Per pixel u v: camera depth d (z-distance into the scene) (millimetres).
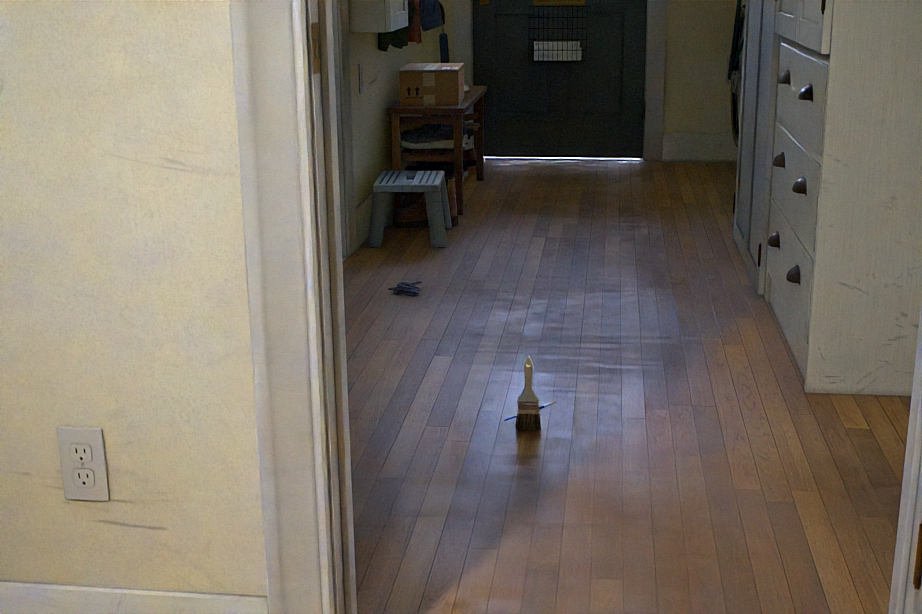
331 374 1651
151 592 1752
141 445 1693
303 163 1531
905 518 1623
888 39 2680
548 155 6407
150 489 1711
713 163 6242
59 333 1659
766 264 3728
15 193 1608
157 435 1685
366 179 4670
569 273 4086
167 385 1661
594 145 6360
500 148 6429
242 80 1503
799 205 3078
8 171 1599
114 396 1676
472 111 6389
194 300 1619
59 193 1599
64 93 1558
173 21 1512
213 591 1748
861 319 2871
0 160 1596
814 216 2847
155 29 1518
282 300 1587
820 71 2808
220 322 1623
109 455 1704
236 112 1516
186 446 1684
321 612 1722
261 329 1597
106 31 1527
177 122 1549
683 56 6167
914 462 1595
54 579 1777
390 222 4809
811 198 2896
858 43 2691
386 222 4792
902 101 2715
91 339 1656
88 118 1563
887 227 2800
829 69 2716
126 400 1676
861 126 2742
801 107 3081
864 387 2918
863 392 2922
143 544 1739
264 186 1544
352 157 4321
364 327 3513
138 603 1752
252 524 1707
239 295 1608
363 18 4272
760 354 3231
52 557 1766
